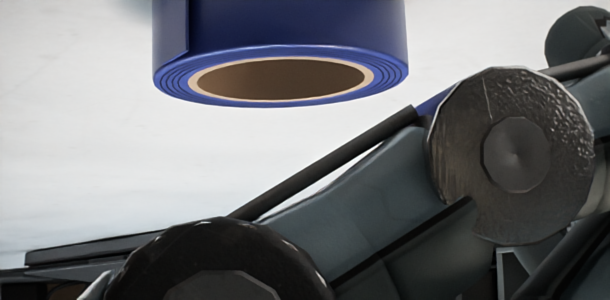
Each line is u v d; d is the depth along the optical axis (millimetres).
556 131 97
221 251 89
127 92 304
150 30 241
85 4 218
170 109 332
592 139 98
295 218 96
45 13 222
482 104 97
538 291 107
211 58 197
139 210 622
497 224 96
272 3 192
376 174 97
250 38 191
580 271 108
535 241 96
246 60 200
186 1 195
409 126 102
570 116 98
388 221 96
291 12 192
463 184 95
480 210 95
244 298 88
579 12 169
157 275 88
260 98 237
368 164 99
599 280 108
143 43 252
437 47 268
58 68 271
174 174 477
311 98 237
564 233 188
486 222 95
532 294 107
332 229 95
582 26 164
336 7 195
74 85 292
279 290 89
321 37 192
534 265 190
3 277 1273
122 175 473
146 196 555
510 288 898
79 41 246
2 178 468
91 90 299
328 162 102
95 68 274
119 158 425
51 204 576
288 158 443
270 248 89
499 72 97
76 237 800
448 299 99
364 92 233
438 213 95
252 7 192
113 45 252
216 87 230
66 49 253
